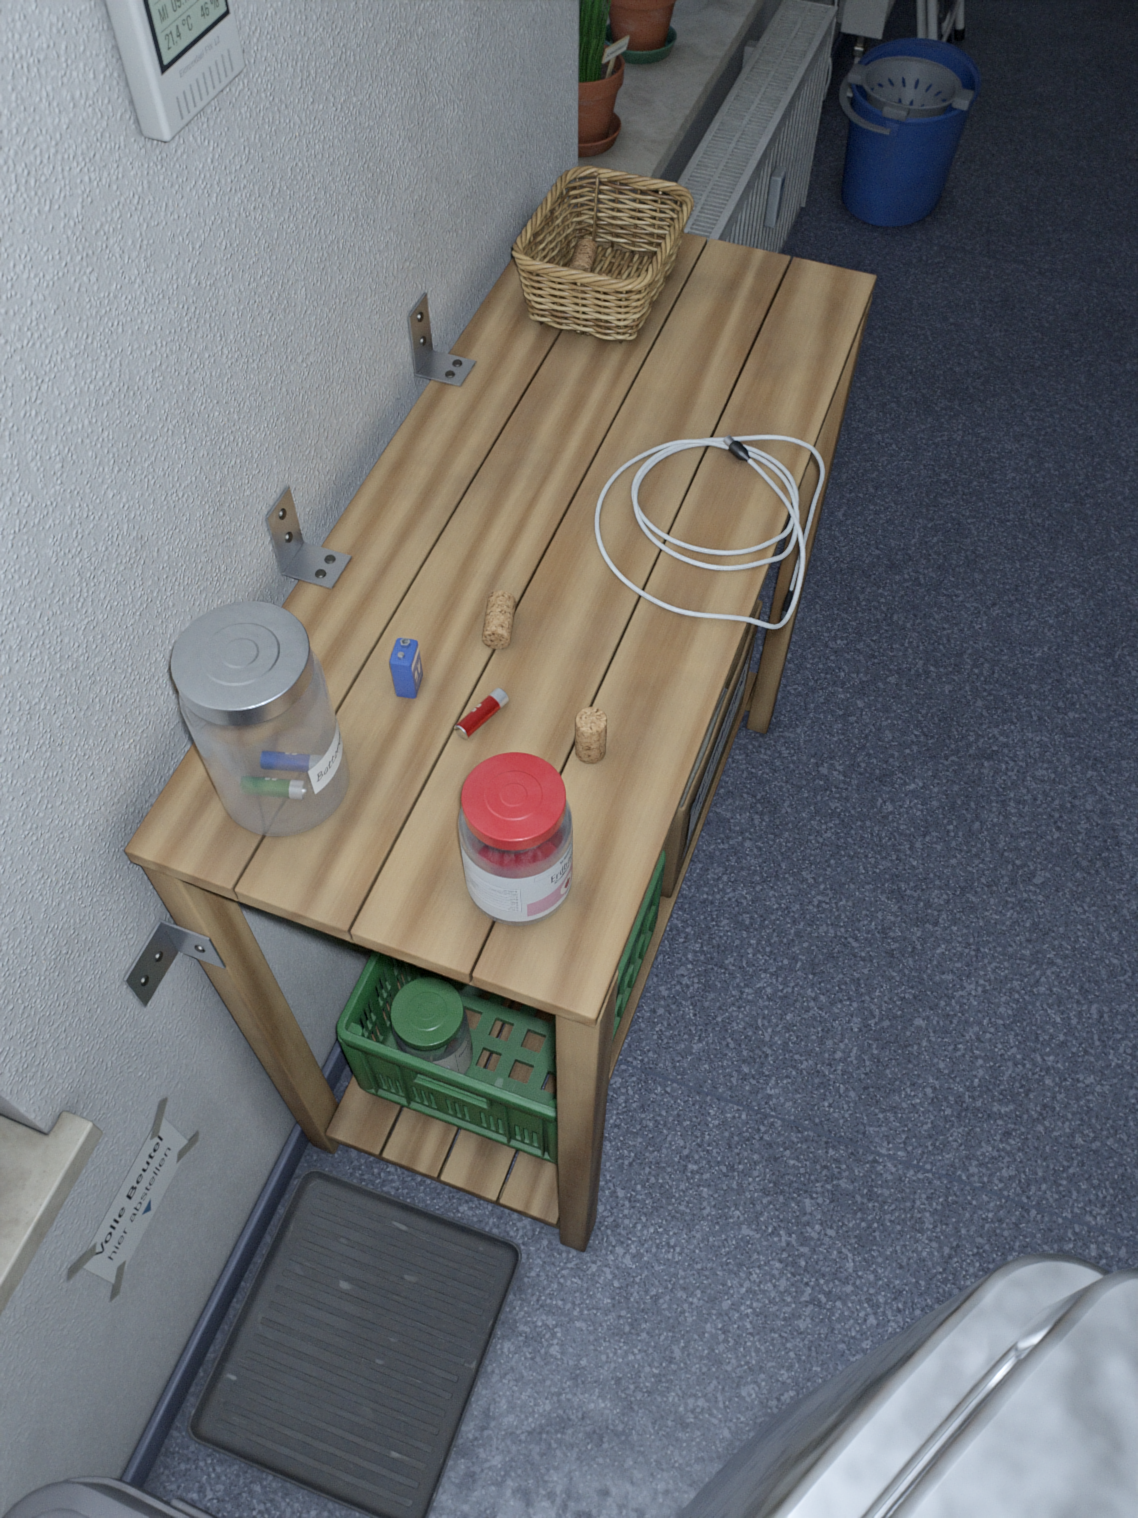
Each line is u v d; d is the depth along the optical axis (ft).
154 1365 4.358
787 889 5.882
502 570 3.499
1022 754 6.303
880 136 8.260
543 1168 4.865
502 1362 4.747
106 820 2.997
